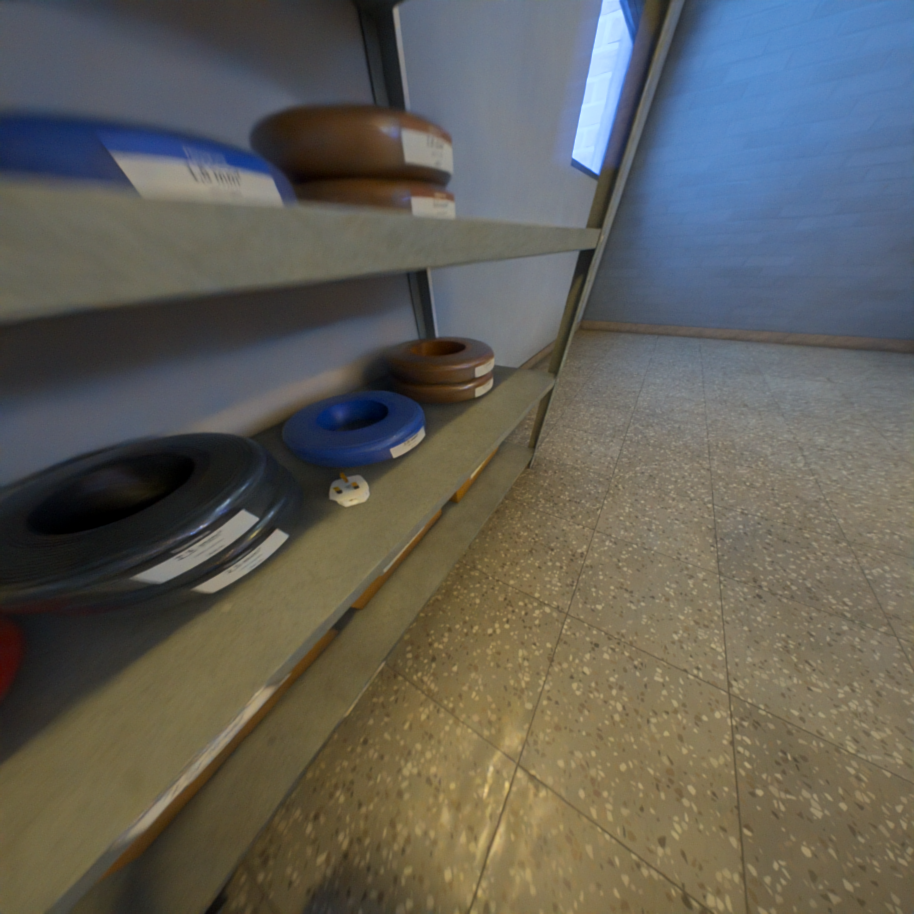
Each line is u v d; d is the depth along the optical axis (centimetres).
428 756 45.3
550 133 87.4
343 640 50.7
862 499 84.5
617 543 75.7
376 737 47.3
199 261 8.4
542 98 76.9
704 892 34.9
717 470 97.5
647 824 39.2
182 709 20.1
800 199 155.7
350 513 34.6
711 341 216.7
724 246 182.3
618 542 75.9
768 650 54.9
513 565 71.7
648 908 34.2
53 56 23.3
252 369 46.3
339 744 46.8
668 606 62.2
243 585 27.5
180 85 28.9
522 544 76.6
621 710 48.8
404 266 14.8
